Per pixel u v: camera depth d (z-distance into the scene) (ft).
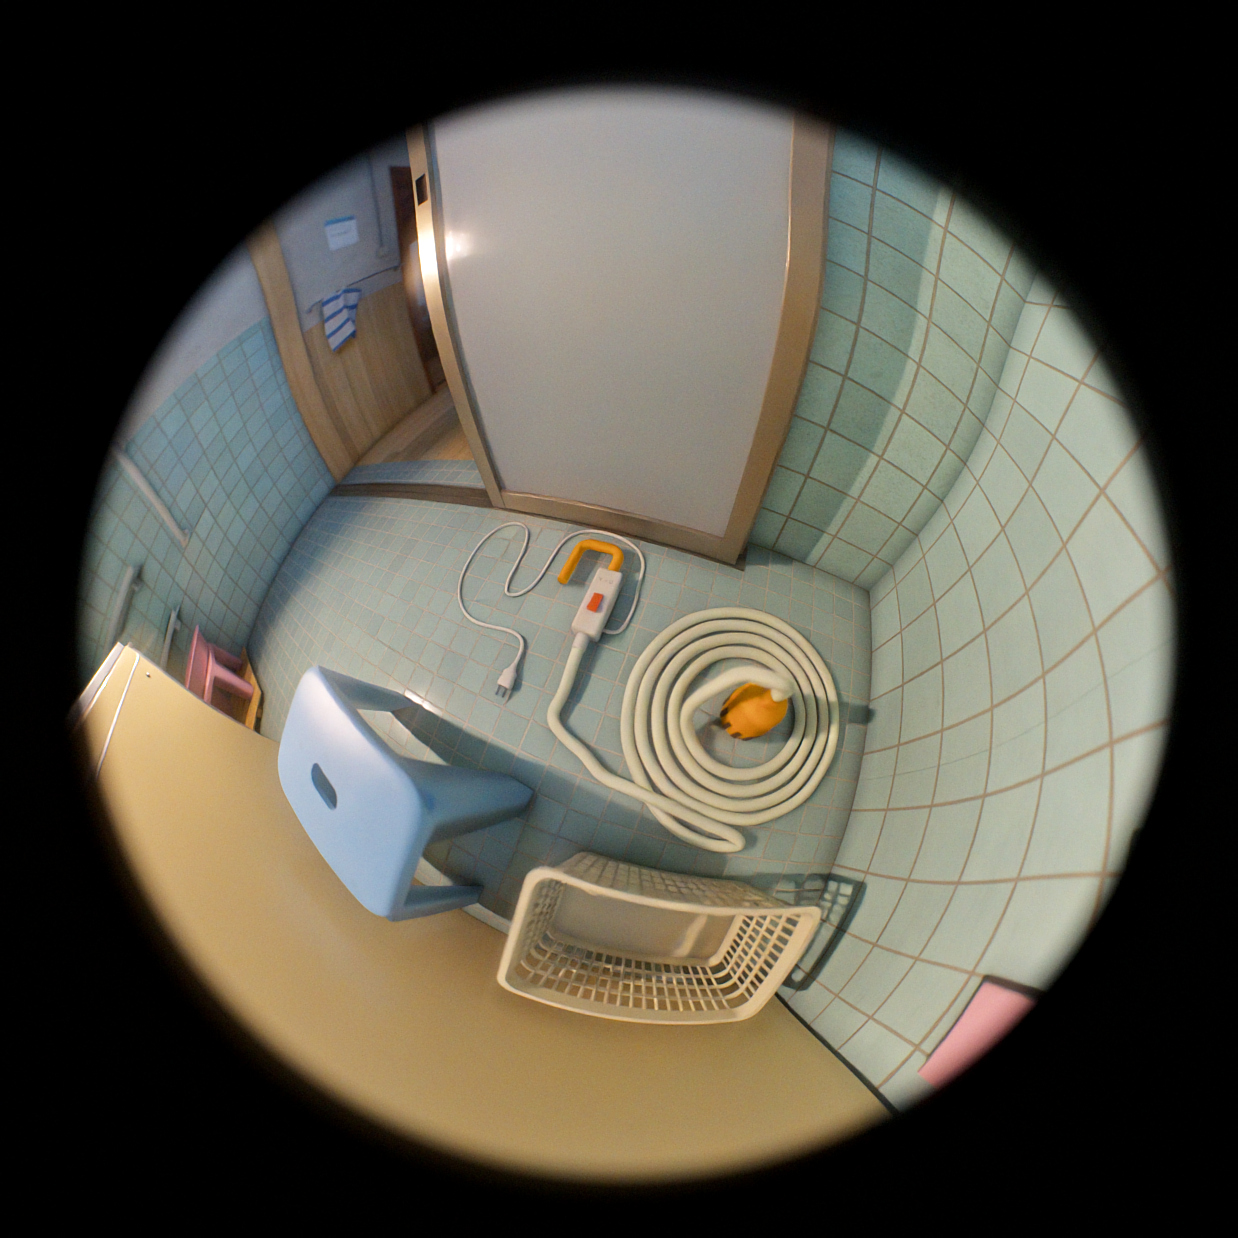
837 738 1.408
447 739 1.489
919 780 0.836
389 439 3.081
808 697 1.510
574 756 1.470
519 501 2.032
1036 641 0.275
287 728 0.700
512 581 1.889
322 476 2.445
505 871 1.204
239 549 1.283
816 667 1.601
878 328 0.428
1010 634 0.453
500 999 0.442
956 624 0.857
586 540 1.887
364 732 0.750
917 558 1.258
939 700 0.887
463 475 2.404
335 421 2.145
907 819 0.789
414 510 2.254
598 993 0.690
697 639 1.716
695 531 1.798
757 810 1.332
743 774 1.362
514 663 1.633
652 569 1.907
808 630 1.730
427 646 1.715
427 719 1.530
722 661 1.662
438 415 3.167
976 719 0.591
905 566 1.392
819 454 1.230
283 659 1.664
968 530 0.752
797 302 0.467
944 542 0.979
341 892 0.514
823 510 1.515
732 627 1.691
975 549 0.708
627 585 1.861
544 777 1.425
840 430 1.048
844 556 1.716
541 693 1.602
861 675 1.600
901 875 0.607
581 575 1.895
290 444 1.535
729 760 1.447
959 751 0.640
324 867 0.569
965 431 0.512
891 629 1.471
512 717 1.548
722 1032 0.342
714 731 1.511
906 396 0.650
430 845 1.225
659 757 1.425
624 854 1.265
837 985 0.359
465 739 1.493
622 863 1.185
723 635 1.661
